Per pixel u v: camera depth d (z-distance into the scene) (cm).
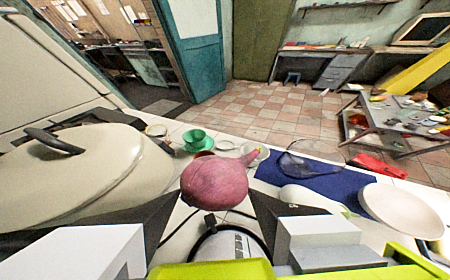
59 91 50.0
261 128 159.3
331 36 195.7
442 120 84.7
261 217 8.4
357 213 28.3
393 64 196.2
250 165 36.1
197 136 45.7
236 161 11.8
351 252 5.2
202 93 207.6
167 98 236.3
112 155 19.4
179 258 24.5
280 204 8.0
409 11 152.0
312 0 172.8
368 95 129.0
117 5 189.6
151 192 27.4
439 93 174.4
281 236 5.9
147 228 6.0
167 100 229.4
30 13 61.9
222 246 18.1
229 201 9.0
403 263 5.1
